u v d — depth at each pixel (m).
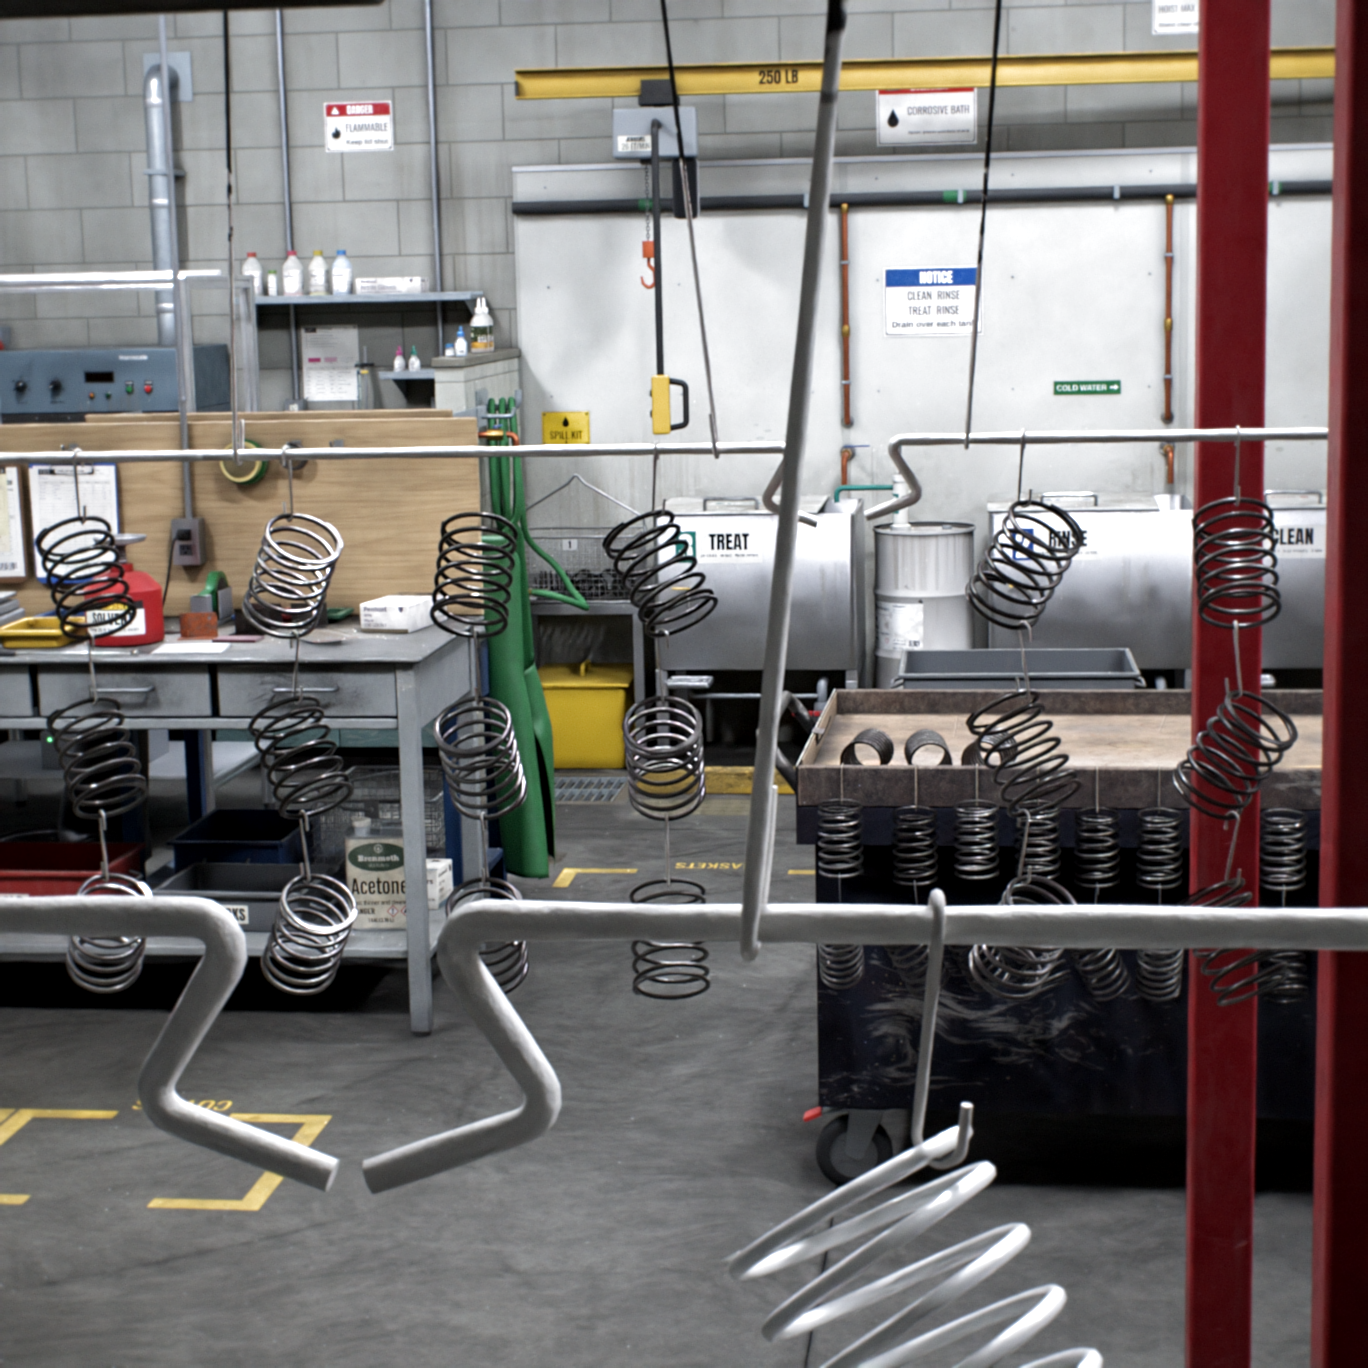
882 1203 4.745
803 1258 0.734
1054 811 4.461
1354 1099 1.736
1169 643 8.478
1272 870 4.424
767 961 6.420
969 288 9.035
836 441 9.188
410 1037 5.849
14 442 6.425
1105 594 8.478
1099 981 4.639
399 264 9.289
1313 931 0.658
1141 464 9.062
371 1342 4.179
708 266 9.143
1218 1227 3.064
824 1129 4.804
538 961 6.470
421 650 5.782
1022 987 2.525
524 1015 6.002
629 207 9.101
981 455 9.130
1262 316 2.880
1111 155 8.899
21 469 6.435
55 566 2.567
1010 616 2.463
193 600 6.180
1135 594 8.465
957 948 4.544
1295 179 8.833
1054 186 8.941
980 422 9.111
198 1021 0.702
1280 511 8.360
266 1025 5.970
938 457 9.151
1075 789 2.495
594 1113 5.291
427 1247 4.582
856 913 0.674
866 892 4.674
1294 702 5.269
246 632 6.123
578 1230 4.647
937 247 9.028
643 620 2.511
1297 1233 4.553
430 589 6.350
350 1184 4.910
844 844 4.523
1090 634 8.507
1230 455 2.910
